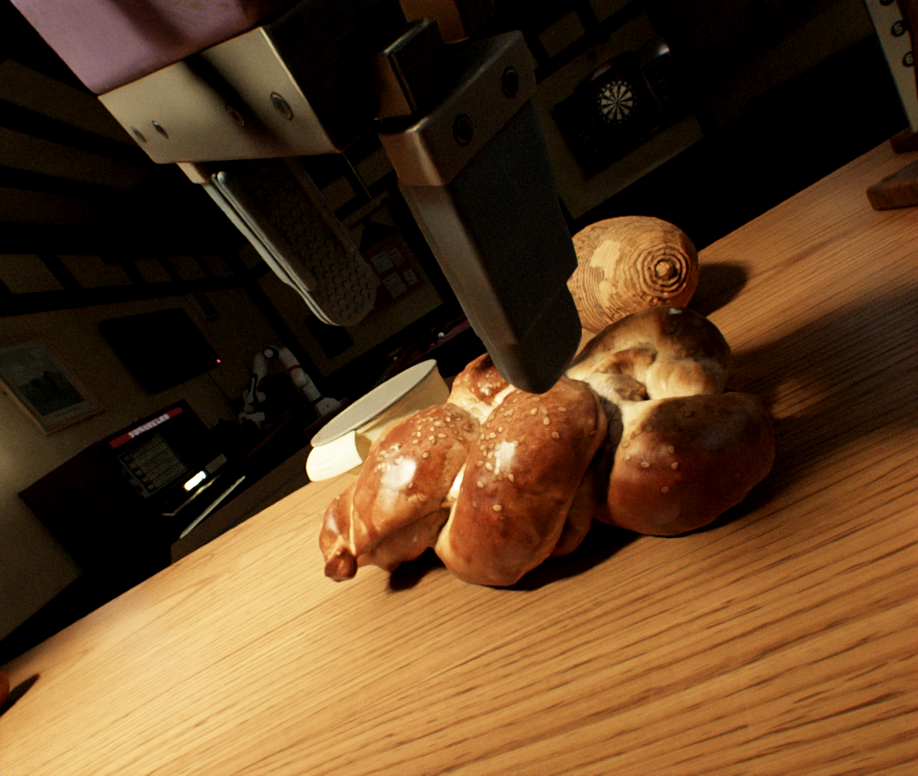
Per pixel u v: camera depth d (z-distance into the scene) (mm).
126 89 115
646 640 143
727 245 465
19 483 2448
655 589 158
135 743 265
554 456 163
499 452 169
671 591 154
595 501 178
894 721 96
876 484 146
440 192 90
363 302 205
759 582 139
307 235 180
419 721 165
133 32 91
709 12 4435
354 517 225
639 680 134
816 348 227
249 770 193
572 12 5124
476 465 175
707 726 114
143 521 2395
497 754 138
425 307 5977
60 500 2382
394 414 362
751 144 4914
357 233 5782
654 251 313
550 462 163
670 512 161
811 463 167
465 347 3143
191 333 4228
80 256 3694
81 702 369
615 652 146
